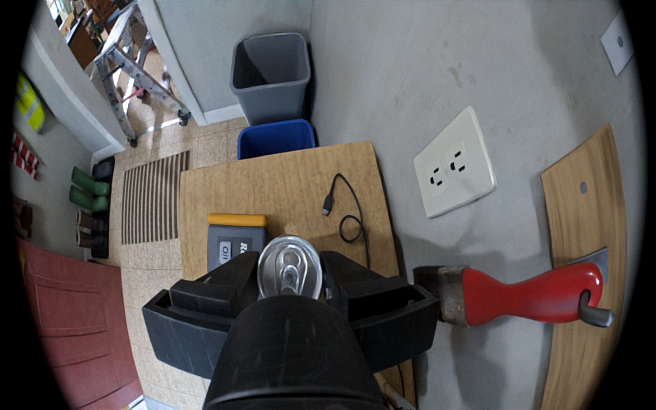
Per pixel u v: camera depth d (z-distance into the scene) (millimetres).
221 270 105
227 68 914
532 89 77
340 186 296
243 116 1276
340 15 448
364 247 275
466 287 122
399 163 287
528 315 57
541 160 77
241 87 836
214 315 63
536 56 67
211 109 1124
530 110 83
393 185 311
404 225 287
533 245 83
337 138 608
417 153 241
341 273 116
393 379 216
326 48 617
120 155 951
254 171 278
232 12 667
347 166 308
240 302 81
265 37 792
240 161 278
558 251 51
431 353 208
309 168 295
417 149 240
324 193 288
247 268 114
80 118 460
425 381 211
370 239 280
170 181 1027
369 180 308
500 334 101
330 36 556
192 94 933
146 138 1060
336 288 98
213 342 53
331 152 310
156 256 862
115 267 660
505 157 113
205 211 244
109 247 722
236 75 748
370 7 298
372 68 332
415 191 253
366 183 306
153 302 52
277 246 136
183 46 681
